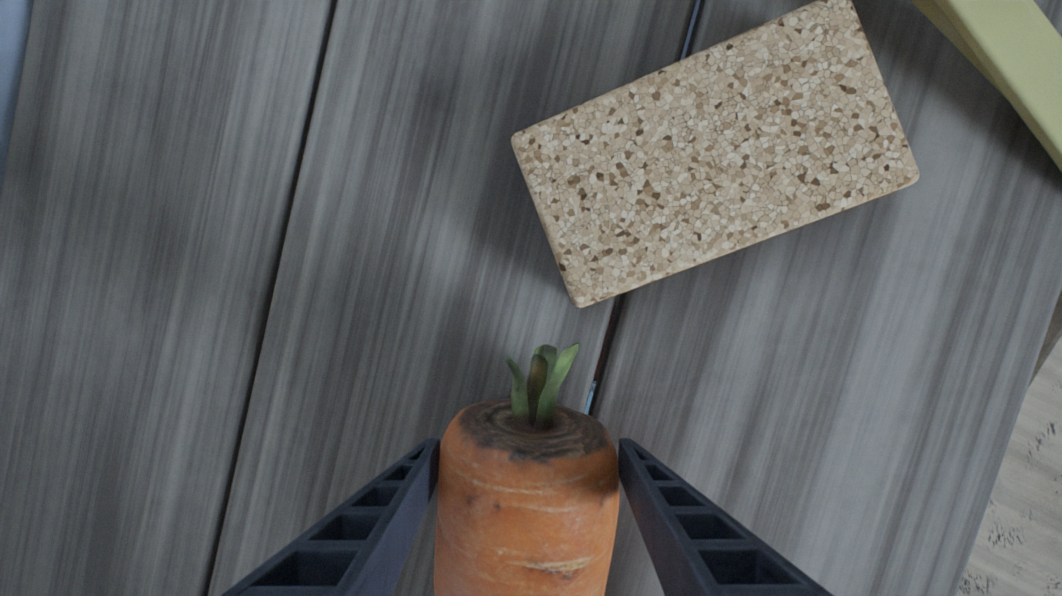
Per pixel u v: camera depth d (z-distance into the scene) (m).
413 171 0.180
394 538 0.098
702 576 0.078
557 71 0.171
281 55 0.185
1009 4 0.131
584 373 0.174
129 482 0.203
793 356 0.163
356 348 0.186
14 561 0.213
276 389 0.192
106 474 0.204
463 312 0.179
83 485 0.206
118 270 0.199
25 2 0.208
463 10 0.175
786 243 0.162
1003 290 0.153
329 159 0.185
